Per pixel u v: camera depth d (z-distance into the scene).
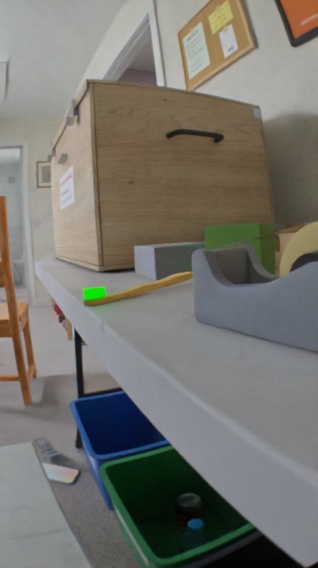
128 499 0.652
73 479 0.864
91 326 0.303
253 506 0.083
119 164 0.606
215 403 0.118
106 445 1.013
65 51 2.301
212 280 0.224
